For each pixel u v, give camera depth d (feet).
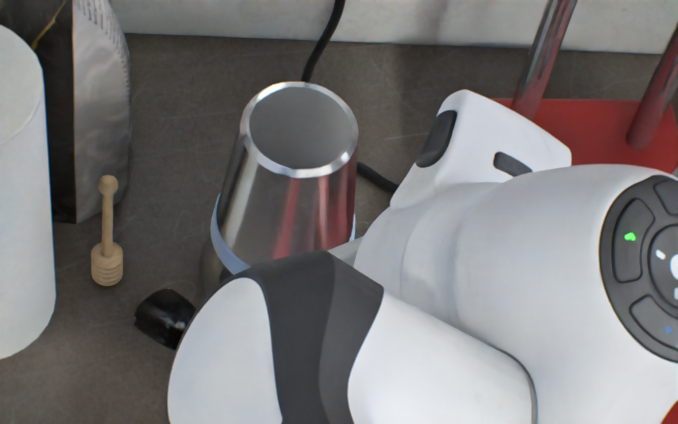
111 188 3.246
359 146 3.805
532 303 1.983
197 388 1.895
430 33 3.970
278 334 1.840
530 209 2.026
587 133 3.406
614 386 1.919
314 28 3.936
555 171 2.086
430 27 3.951
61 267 3.542
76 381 3.401
